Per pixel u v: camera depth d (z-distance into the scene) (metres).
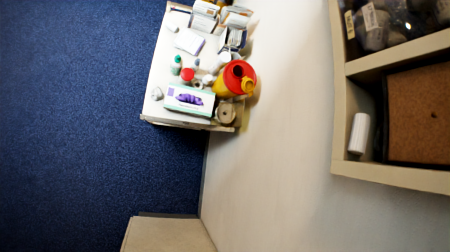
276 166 0.612
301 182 0.485
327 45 0.460
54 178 1.093
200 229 1.208
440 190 0.092
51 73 1.140
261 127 0.754
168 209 1.403
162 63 0.854
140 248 0.840
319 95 0.475
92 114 1.257
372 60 0.175
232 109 0.843
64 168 1.135
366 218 0.282
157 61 0.846
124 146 1.331
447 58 0.109
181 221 1.290
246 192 0.779
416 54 0.125
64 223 1.074
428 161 0.115
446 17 0.105
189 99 0.808
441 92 0.110
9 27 0.972
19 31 1.016
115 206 1.255
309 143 0.485
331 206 0.371
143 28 1.442
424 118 0.124
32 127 1.055
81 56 1.242
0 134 0.926
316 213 0.407
